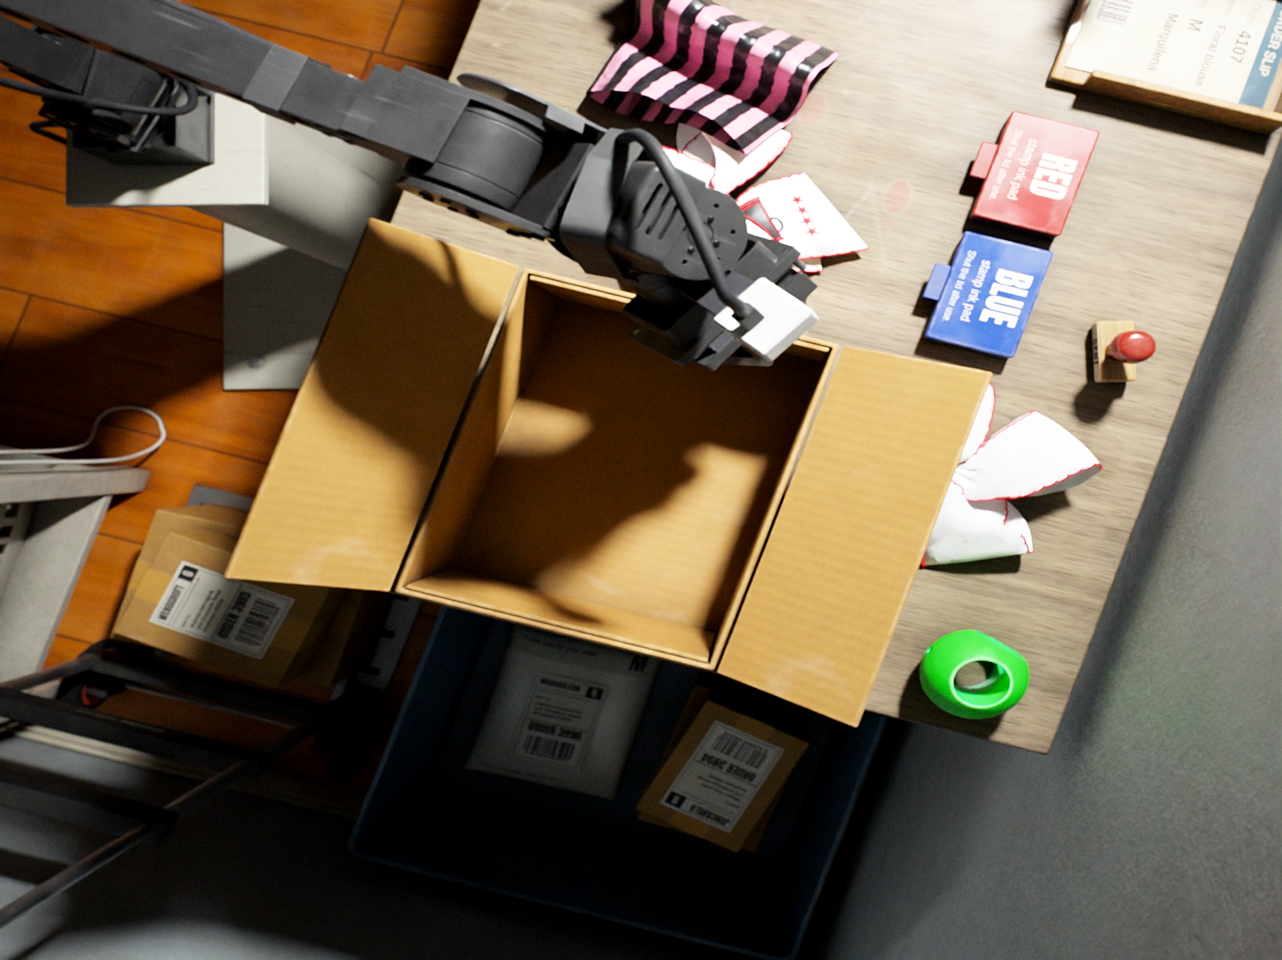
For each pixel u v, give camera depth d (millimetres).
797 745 1562
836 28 888
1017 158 863
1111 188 883
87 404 1757
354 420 712
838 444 747
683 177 567
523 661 1701
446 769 1734
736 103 860
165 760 1667
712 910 1546
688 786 1559
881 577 709
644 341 705
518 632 1715
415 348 728
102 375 1759
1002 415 877
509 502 870
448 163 570
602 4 888
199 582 1492
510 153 579
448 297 735
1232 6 874
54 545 1660
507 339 779
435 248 721
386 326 712
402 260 709
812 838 1595
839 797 1531
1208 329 880
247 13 1779
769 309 577
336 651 1579
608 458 871
